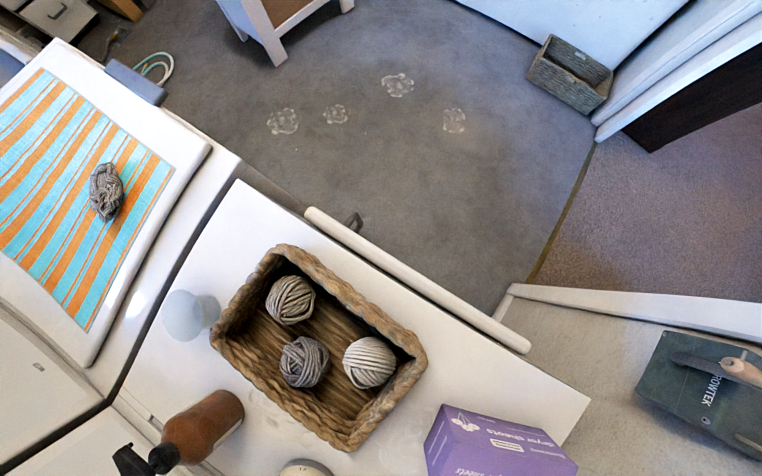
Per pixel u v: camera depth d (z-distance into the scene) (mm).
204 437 297
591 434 448
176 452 263
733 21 697
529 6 1276
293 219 450
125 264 422
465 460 293
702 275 1294
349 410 400
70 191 444
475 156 1410
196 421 305
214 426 324
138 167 446
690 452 304
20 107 476
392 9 1555
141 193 438
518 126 1431
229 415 364
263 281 380
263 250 444
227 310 348
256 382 335
